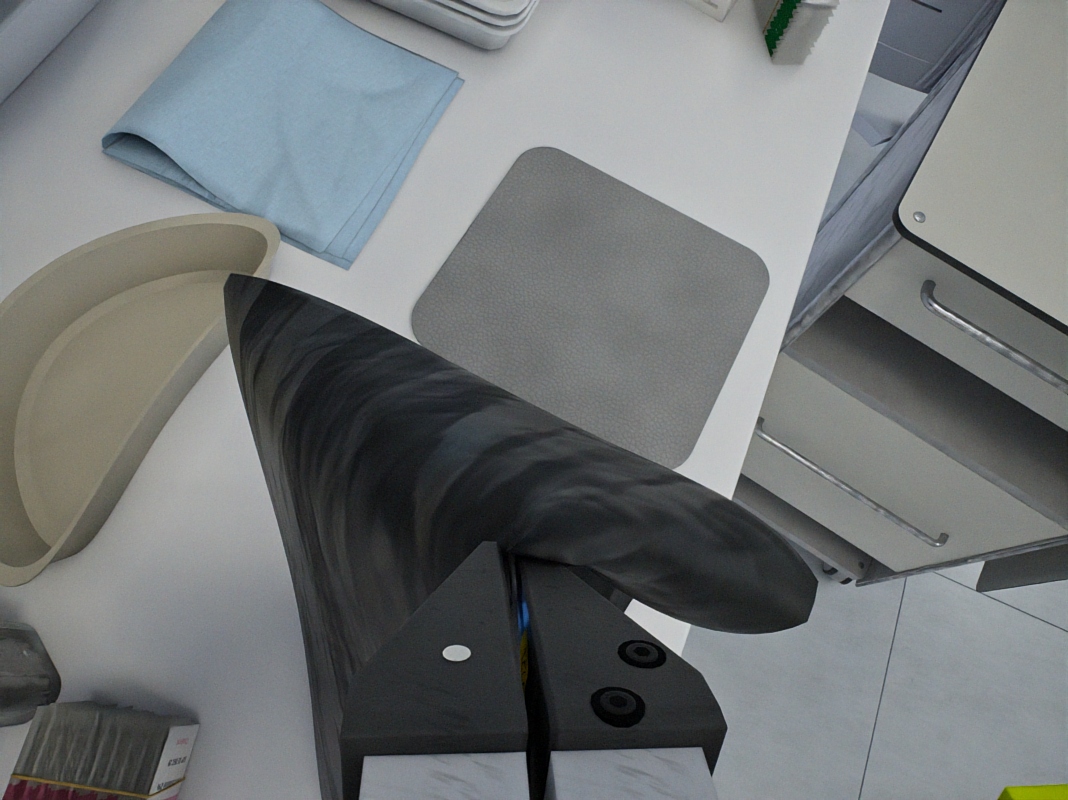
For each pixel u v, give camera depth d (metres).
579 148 0.585
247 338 0.313
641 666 0.118
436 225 0.543
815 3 0.588
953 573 1.456
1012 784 1.325
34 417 0.452
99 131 0.534
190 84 0.521
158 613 0.425
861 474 1.028
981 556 1.016
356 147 0.552
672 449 0.501
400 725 0.101
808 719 1.320
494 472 0.182
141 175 0.525
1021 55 0.731
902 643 1.392
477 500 0.174
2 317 0.431
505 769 0.101
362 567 0.209
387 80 0.579
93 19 0.569
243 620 0.430
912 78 1.182
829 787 1.283
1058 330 0.626
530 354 0.512
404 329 0.509
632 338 0.527
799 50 0.637
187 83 0.520
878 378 0.889
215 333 0.458
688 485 0.193
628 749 0.106
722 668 1.332
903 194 0.650
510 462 0.186
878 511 1.030
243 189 0.526
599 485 0.173
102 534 0.436
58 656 0.410
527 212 0.554
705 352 0.531
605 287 0.539
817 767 1.292
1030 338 0.677
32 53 0.536
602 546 0.157
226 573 0.438
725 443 0.511
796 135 0.621
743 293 0.553
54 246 0.497
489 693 0.109
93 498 0.403
